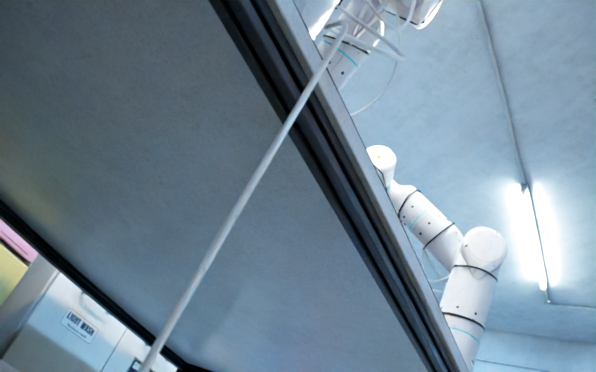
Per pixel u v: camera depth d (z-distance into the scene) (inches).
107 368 79.22
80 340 75.39
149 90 29.41
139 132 33.48
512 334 195.60
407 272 33.13
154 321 71.77
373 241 29.19
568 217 135.68
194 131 30.75
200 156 32.63
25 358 68.24
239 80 25.63
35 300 70.33
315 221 32.94
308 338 50.42
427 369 40.52
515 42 103.78
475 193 144.50
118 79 29.82
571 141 116.45
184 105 29.14
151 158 35.49
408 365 45.51
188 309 59.78
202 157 32.63
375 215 29.23
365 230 28.56
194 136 31.16
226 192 34.78
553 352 183.34
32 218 59.36
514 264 161.90
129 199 42.46
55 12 27.30
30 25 29.22
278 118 26.67
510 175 133.43
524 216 143.01
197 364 82.42
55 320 72.09
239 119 28.07
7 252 67.89
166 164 35.25
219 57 24.92
